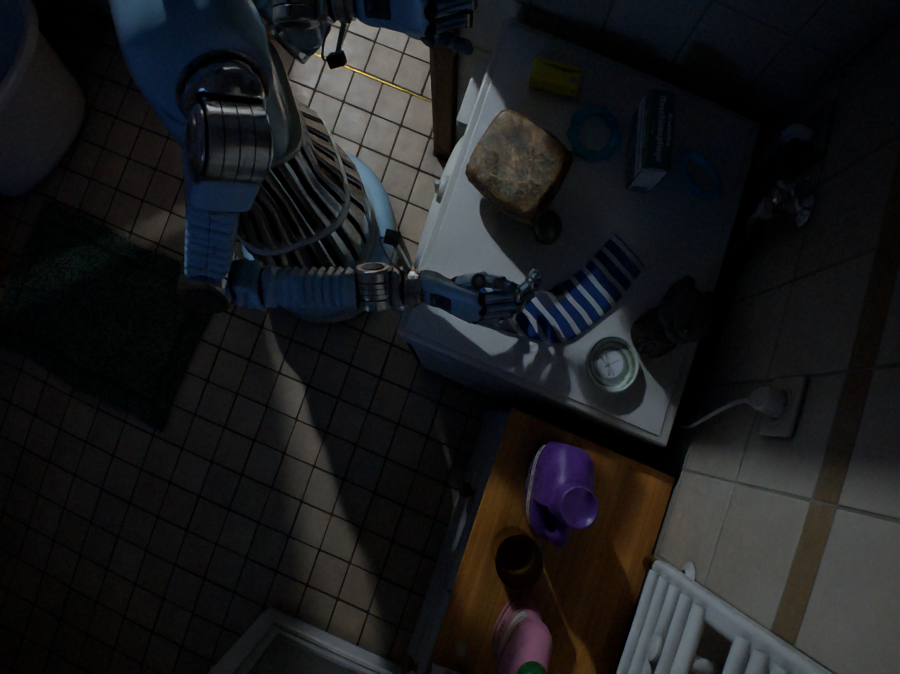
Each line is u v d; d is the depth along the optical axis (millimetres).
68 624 1897
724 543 877
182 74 742
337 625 1885
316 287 1026
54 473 1938
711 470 998
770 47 1009
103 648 1889
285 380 1950
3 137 1717
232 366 1957
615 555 1111
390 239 978
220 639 1887
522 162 1026
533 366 1092
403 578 1894
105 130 2031
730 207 1113
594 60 1137
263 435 1937
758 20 966
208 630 1890
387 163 2006
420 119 2015
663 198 1113
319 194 1278
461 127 1808
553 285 1103
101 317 1964
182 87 759
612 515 1117
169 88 753
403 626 1881
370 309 1031
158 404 1937
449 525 1804
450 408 1936
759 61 1054
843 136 896
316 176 1288
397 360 1950
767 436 858
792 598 674
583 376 1089
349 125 2017
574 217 1113
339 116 2020
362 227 1559
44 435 1948
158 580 1905
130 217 2003
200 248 913
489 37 1337
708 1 978
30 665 1887
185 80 752
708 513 958
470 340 1097
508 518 1119
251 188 806
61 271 1979
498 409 1932
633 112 1128
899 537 544
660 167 1007
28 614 1901
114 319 1962
